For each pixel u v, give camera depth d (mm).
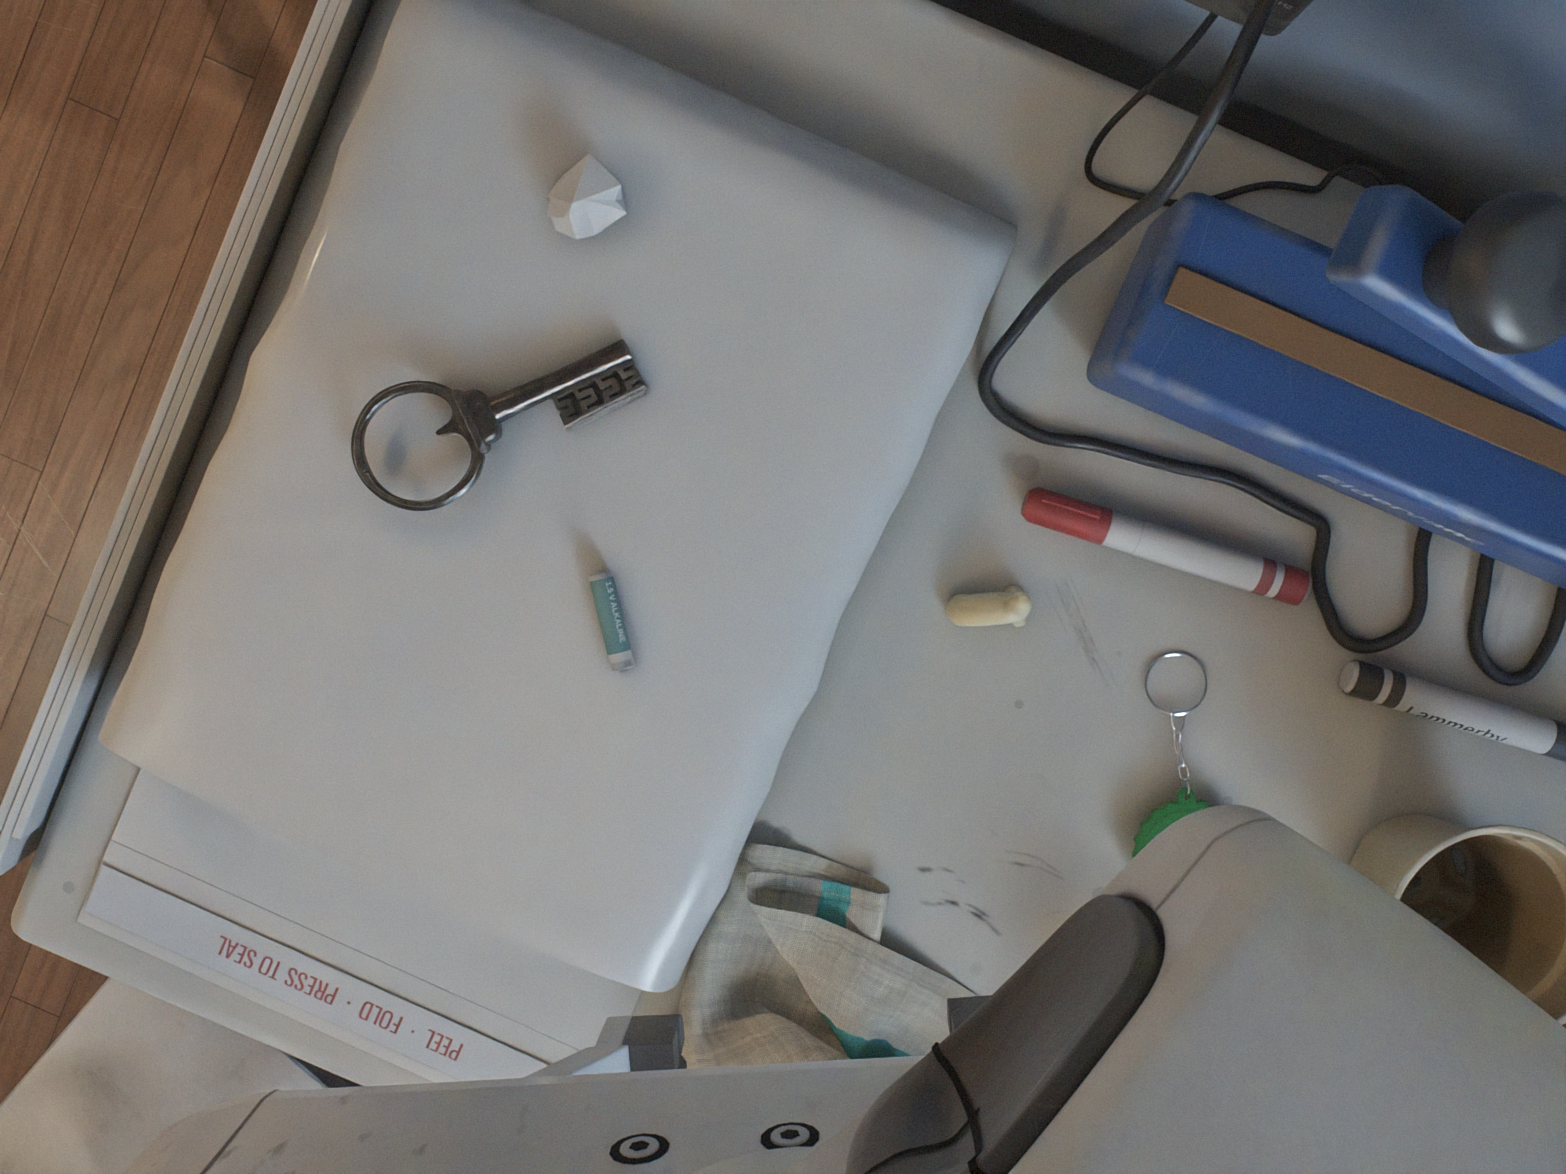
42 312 1393
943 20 633
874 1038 653
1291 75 623
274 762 601
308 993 663
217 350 638
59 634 1412
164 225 1385
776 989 658
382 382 591
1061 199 636
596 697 596
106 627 645
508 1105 204
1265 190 633
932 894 656
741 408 588
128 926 663
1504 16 501
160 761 606
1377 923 92
